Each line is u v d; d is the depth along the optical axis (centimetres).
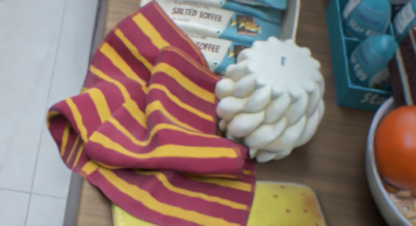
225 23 70.8
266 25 72.2
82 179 64.1
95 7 193.8
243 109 61.0
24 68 181.9
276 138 60.6
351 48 71.1
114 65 69.6
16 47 185.1
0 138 171.2
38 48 185.4
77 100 66.0
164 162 59.9
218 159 60.2
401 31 70.8
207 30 70.6
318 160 66.1
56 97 178.2
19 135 172.0
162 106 63.4
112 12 73.3
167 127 61.1
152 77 65.5
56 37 187.7
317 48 73.1
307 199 62.7
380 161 56.9
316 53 72.7
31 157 169.2
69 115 65.6
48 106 176.7
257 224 60.4
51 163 168.8
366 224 63.0
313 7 76.0
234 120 61.5
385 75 66.4
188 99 66.1
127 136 63.8
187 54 67.1
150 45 68.1
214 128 65.8
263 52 60.6
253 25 71.2
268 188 63.1
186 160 59.9
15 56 183.6
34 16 190.7
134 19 68.9
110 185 61.8
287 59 60.4
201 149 60.5
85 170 63.9
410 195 59.6
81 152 65.5
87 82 70.8
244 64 60.2
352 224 62.9
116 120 64.5
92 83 69.4
